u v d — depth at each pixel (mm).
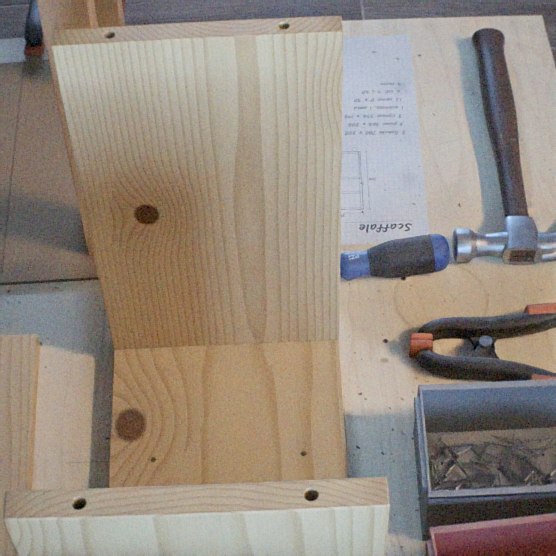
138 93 938
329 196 1031
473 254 1237
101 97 939
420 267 1228
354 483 684
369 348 1197
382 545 710
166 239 1065
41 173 1337
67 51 904
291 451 1112
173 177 1008
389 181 1320
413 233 1276
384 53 1437
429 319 1215
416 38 1452
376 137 1358
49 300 1241
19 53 1458
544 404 1106
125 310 1137
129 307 1133
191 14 2277
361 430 1144
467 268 1250
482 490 1018
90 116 954
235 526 686
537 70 1416
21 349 1185
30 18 1459
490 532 1013
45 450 1139
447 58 1431
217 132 972
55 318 1228
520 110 1379
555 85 1401
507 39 1448
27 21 1457
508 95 1357
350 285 1242
